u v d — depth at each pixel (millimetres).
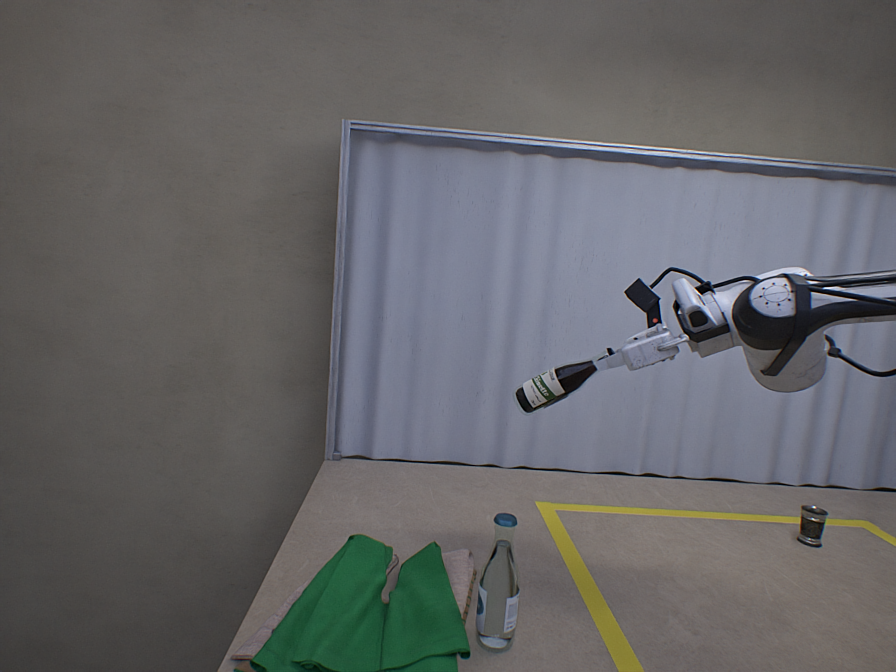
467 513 1171
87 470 1519
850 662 790
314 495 1202
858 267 1443
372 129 1317
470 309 1425
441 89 1431
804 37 1456
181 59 1393
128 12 1373
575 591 912
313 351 1505
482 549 1025
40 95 1389
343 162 1329
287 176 1442
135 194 1430
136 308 1468
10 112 1391
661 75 1451
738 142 1483
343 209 1339
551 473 1448
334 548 988
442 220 1385
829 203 1421
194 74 1399
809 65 1466
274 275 1473
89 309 1463
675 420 1472
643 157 1385
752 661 775
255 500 1552
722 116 1472
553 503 1257
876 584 1012
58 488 1522
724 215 1414
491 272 1404
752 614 887
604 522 1180
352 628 746
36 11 1364
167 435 1516
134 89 1397
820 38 1458
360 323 1419
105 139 1409
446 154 1366
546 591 905
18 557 1542
